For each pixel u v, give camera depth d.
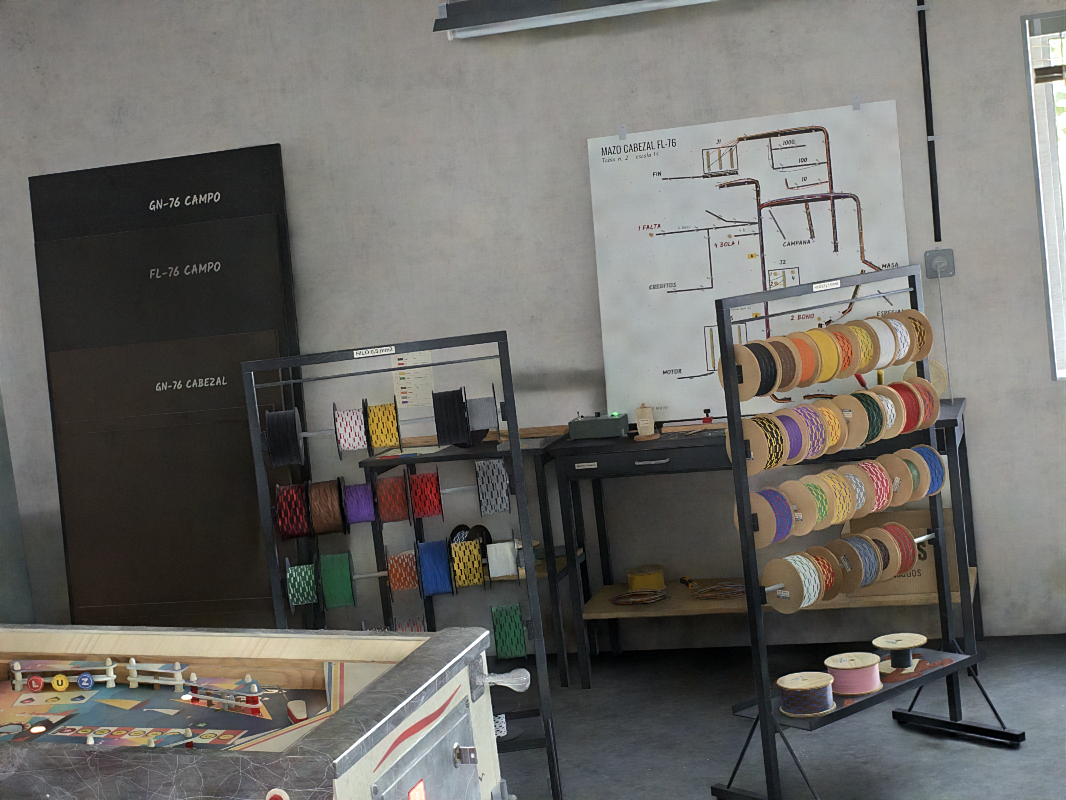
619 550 6.021
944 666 4.554
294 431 4.306
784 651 5.814
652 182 5.767
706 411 5.596
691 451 5.431
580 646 5.634
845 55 5.582
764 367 4.218
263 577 6.204
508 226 5.974
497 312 6.028
